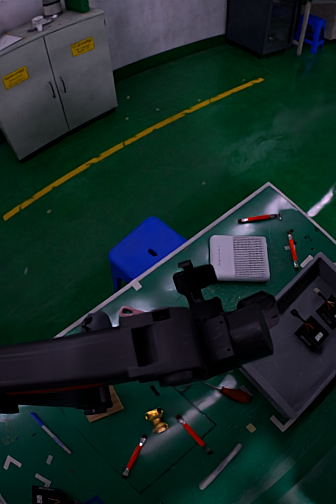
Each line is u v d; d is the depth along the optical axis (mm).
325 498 507
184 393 677
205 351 319
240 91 2599
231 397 651
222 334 319
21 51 1531
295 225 903
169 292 808
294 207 936
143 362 286
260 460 583
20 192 2049
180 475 574
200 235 892
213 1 2592
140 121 2379
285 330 737
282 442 601
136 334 307
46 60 1699
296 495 524
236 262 813
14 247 1821
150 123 2361
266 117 2398
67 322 1581
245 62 2915
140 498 543
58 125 2154
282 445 597
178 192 1997
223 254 826
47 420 638
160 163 2131
